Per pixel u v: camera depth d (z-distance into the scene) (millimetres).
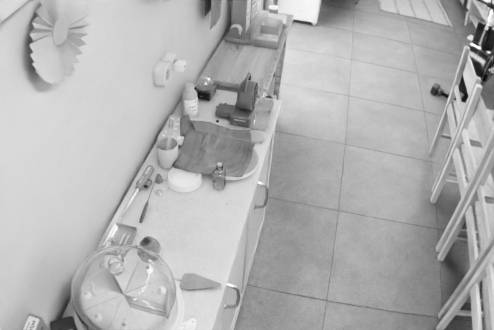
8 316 882
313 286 2187
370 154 2945
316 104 3331
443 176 2491
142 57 1430
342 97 3423
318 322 2037
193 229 1390
